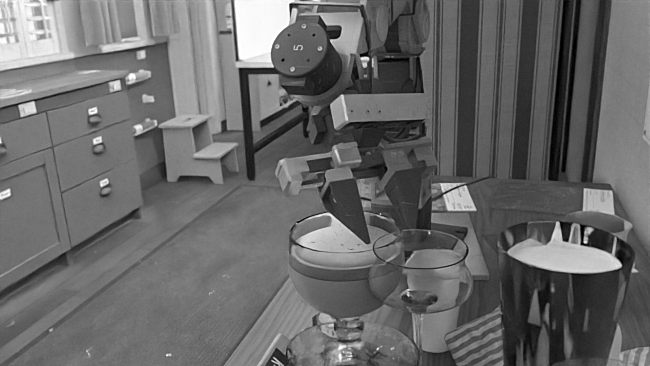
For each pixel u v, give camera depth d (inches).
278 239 119.51
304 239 23.13
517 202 43.17
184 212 136.95
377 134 22.06
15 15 111.62
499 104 57.58
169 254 114.51
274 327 28.39
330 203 22.23
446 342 24.88
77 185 112.06
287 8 182.43
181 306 95.18
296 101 256.11
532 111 59.66
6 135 95.07
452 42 53.61
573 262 14.77
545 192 44.99
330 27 23.46
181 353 82.68
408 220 21.78
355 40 22.48
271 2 169.58
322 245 22.27
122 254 115.80
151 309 94.62
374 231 23.36
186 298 97.63
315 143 23.54
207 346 84.09
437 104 54.67
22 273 99.83
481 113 57.09
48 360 82.24
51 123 104.46
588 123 58.57
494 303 29.77
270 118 228.19
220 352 82.56
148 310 94.35
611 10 52.57
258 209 136.48
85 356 82.84
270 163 173.49
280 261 109.72
